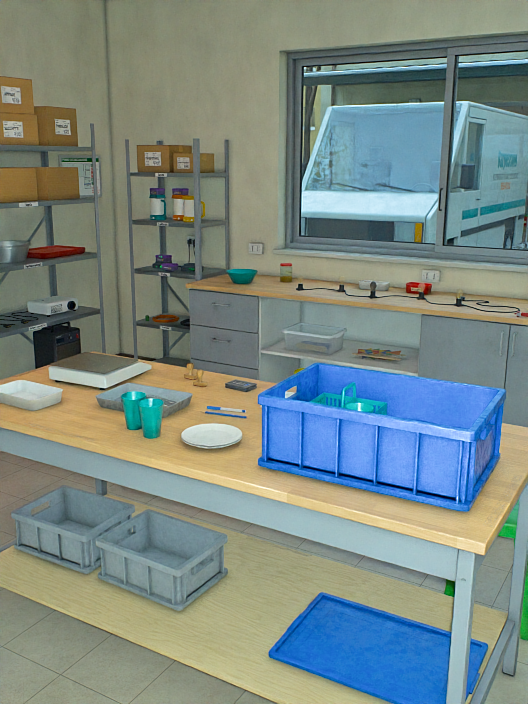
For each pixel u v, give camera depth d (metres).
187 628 2.484
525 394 4.196
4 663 2.640
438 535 1.743
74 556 2.819
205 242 5.866
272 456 2.077
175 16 5.559
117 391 2.712
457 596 1.785
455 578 1.786
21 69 5.253
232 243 5.738
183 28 5.546
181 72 5.638
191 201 5.482
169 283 6.141
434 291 4.958
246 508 2.073
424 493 1.876
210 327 5.234
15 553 2.954
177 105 5.721
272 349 5.095
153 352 6.396
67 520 3.192
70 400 2.686
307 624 2.484
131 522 2.868
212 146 5.640
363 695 2.176
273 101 5.297
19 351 5.581
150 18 5.675
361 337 5.332
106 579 2.737
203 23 5.450
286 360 5.437
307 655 2.329
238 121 5.478
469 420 2.158
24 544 2.955
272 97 5.294
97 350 6.323
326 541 1.957
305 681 2.234
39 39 5.355
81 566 2.792
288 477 2.040
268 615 2.557
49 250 5.374
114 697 2.475
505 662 2.581
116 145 6.112
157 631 2.468
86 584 2.740
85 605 2.611
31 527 2.910
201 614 2.561
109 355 3.018
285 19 5.116
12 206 4.712
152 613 2.566
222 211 5.721
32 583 2.745
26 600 3.018
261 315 5.031
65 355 5.469
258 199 5.535
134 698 2.471
